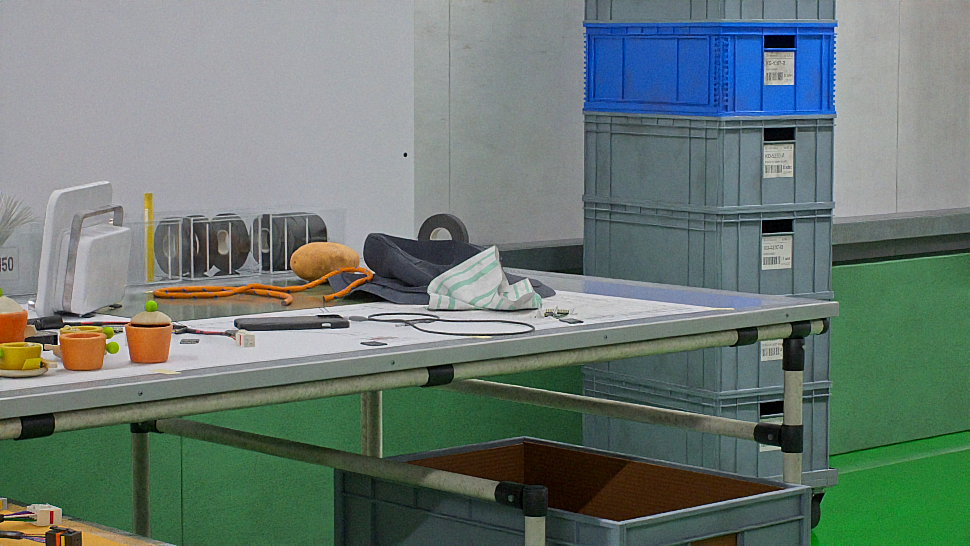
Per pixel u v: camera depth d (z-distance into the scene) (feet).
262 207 13.694
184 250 12.744
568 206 22.507
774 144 20.314
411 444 20.855
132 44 13.011
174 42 13.198
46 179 12.703
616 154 21.190
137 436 12.679
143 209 13.138
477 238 21.747
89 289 11.049
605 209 21.362
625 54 21.001
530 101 22.074
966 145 26.679
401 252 11.924
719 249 20.085
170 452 19.113
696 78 20.200
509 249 21.385
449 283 11.469
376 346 10.067
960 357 26.226
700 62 20.144
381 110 14.245
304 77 13.832
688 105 20.308
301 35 13.795
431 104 21.252
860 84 25.330
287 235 13.239
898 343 25.455
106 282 11.269
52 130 12.707
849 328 24.872
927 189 26.253
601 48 21.289
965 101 26.608
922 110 26.090
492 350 10.218
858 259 25.433
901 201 25.954
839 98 25.110
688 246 20.399
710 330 11.158
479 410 21.377
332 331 10.578
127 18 12.977
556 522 10.799
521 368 10.397
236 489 19.590
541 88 22.157
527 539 10.499
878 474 23.781
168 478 19.118
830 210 20.722
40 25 12.610
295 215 13.373
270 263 13.291
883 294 25.219
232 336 10.190
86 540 7.714
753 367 20.386
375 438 14.054
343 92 14.037
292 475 19.978
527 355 10.429
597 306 11.544
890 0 25.572
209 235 12.826
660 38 20.578
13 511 8.184
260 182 13.671
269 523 19.849
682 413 12.241
